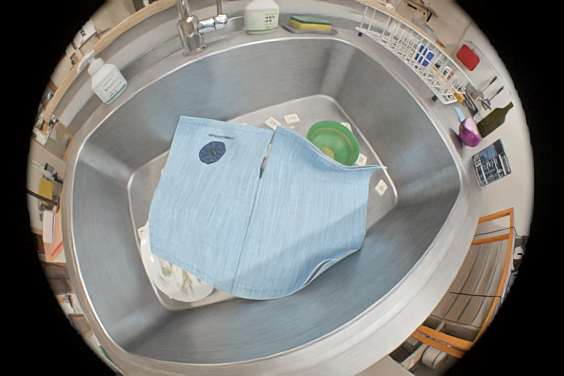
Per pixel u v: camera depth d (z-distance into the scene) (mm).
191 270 249
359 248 231
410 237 165
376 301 99
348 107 380
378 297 103
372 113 316
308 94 402
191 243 262
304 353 78
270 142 356
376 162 358
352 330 87
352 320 93
